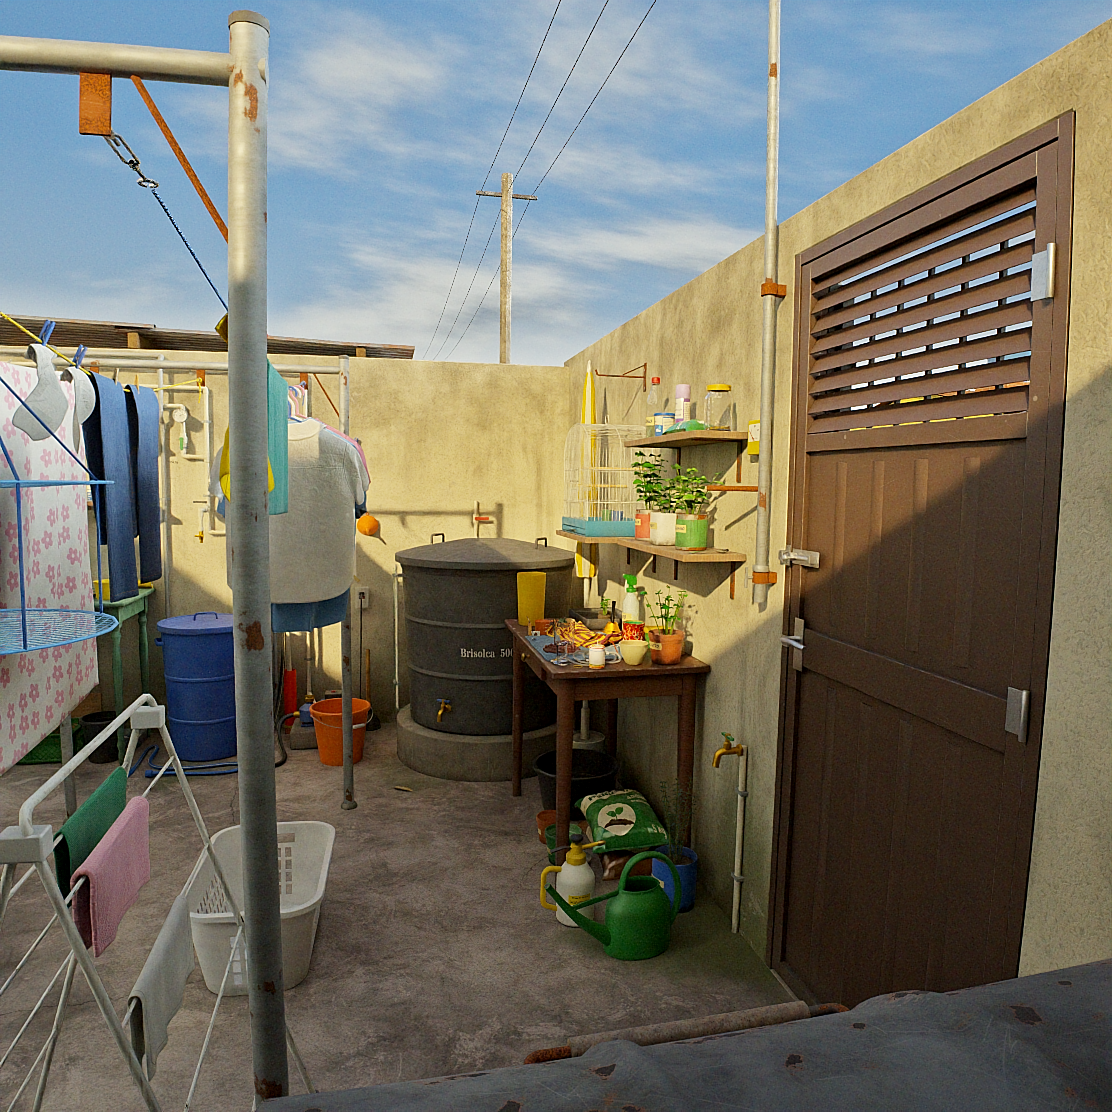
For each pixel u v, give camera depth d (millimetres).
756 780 2321
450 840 3047
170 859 2822
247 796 889
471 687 3678
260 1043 917
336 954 2276
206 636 3758
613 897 2310
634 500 3332
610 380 3777
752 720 2347
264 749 891
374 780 3652
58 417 1598
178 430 4148
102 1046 1844
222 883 1610
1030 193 1322
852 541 1873
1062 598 1256
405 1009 2038
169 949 1249
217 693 3817
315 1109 463
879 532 1766
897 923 1695
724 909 2536
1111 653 1165
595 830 2820
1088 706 1205
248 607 869
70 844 1204
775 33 2055
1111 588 1165
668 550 2473
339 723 3773
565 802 2598
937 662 1580
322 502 2683
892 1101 449
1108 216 1155
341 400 3176
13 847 964
